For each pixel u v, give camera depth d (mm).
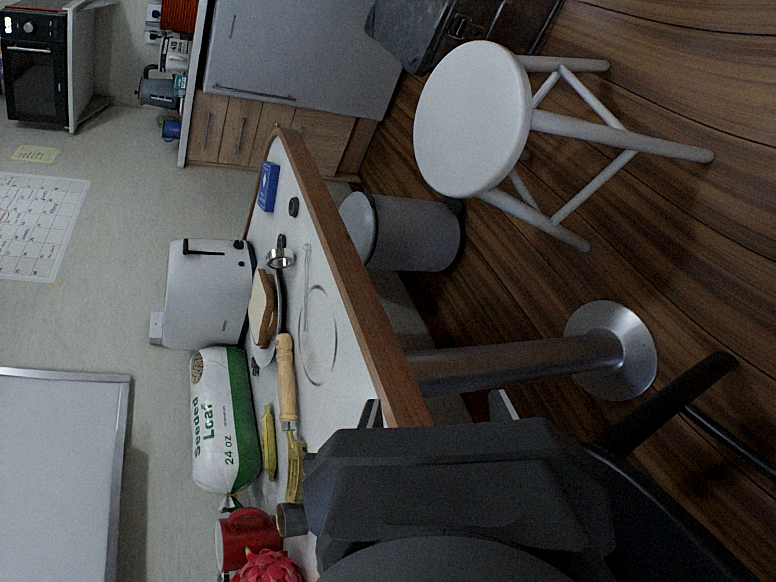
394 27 1089
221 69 1470
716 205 555
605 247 752
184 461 777
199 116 1617
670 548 302
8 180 1379
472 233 1181
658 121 651
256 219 893
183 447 801
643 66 679
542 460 117
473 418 989
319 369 485
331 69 1531
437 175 725
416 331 1231
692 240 584
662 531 307
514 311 987
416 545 81
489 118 603
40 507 624
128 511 670
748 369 509
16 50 1456
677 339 591
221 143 1709
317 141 1772
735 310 525
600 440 414
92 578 558
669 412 442
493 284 1074
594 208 786
